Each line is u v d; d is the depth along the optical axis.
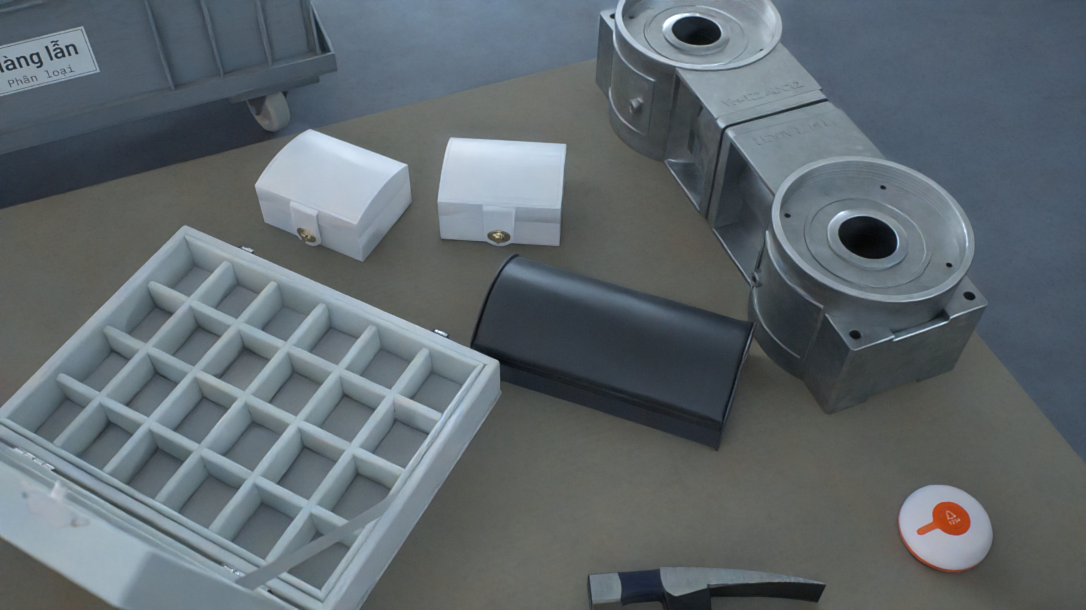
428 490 0.845
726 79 1.011
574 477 0.875
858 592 0.810
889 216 0.920
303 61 1.196
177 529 0.786
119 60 1.129
